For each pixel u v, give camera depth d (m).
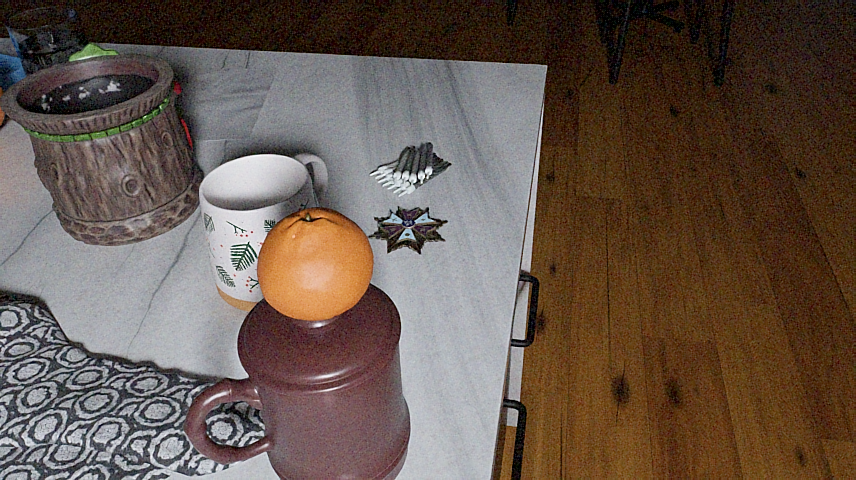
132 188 0.572
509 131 0.751
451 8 3.666
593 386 1.534
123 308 0.533
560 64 3.012
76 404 0.436
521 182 0.665
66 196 0.570
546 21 3.461
